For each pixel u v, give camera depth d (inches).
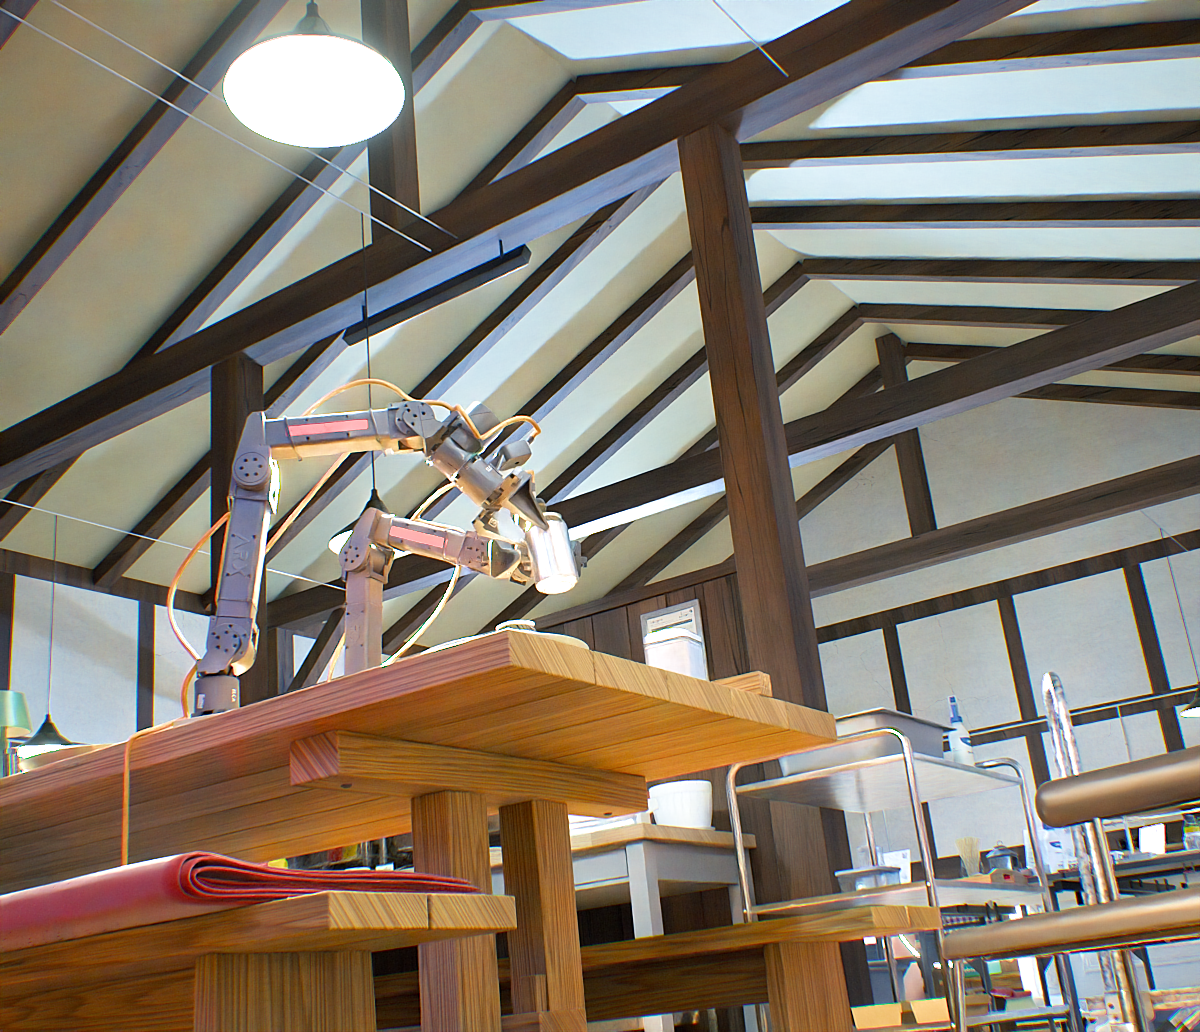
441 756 77.83
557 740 80.32
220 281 324.45
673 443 465.78
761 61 208.17
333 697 69.25
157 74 282.82
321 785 73.33
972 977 445.89
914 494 441.02
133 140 288.75
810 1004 91.64
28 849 98.24
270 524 408.91
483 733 76.53
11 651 362.91
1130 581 465.33
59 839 95.57
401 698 67.15
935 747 159.70
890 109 306.53
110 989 63.26
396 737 75.36
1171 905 99.88
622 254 383.29
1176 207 316.30
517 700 69.91
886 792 163.81
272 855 112.79
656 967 99.60
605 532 483.70
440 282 247.58
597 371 418.57
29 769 85.48
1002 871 158.89
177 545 361.42
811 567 454.96
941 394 321.36
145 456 365.44
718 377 199.50
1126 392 468.49
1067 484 485.55
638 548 509.10
